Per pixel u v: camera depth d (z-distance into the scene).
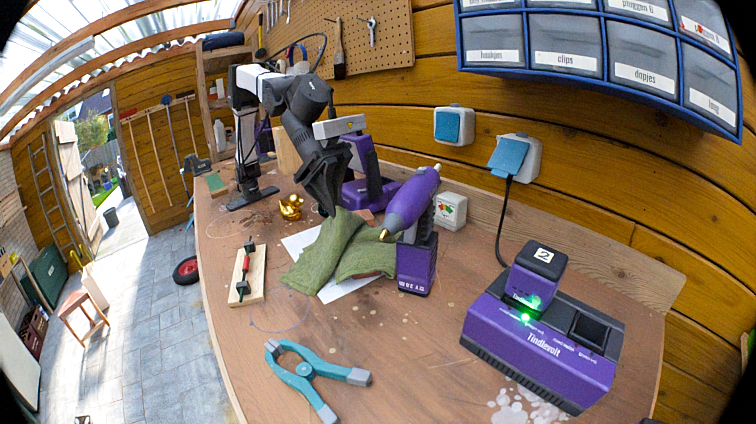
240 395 0.246
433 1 0.447
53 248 1.286
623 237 0.308
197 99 2.424
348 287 0.435
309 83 0.361
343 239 0.450
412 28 0.525
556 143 0.380
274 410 0.233
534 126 0.405
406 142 0.704
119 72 1.563
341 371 0.271
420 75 0.576
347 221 0.465
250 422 0.213
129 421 0.573
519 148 0.385
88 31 0.527
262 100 0.446
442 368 0.282
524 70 0.253
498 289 0.296
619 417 0.130
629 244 0.301
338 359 0.307
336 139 0.401
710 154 0.111
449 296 0.397
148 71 1.851
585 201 0.370
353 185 0.700
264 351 0.315
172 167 2.489
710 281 0.124
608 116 0.277
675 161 0.189
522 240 0.487
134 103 1.878
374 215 0.669
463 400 0.236
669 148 0.191
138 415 0.640
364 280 0.449
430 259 0.361
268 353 0.294
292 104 0.381
